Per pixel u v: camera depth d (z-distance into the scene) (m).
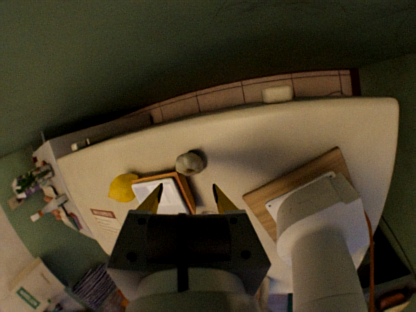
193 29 0.221
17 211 0.504
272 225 0.292
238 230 0.114
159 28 0.189
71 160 0.431
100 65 0.234
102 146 0.355
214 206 0.323
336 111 0.206
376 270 0.547
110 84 0.370
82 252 0.936
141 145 0.316
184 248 0.077
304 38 0.309
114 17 0.123
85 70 0.222
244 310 0.053
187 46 0.291
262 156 0.261
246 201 0.286
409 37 0.171
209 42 0.294
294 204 0.225
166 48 0.273
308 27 0.245
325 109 0.210
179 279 0.063
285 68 0.710
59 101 0.296
